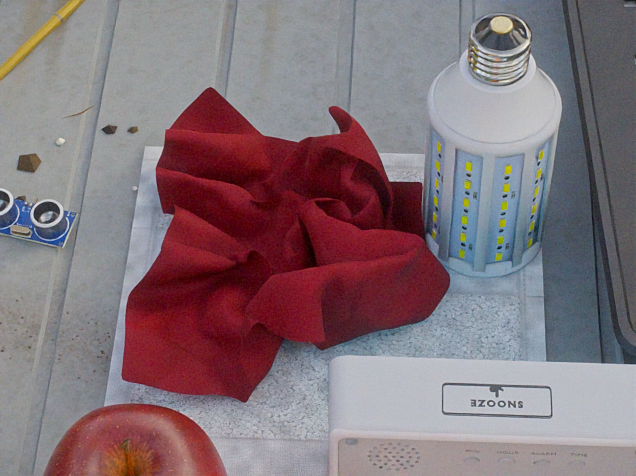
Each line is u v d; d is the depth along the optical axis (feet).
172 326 2.538
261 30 2.966
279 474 2.382
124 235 2.678
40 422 2.472
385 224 2.554
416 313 2.507
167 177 2.639
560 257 2.637
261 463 2.393
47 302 2.602
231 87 2.880
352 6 3.018
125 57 2.929
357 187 2.532
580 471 2.226
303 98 2.861
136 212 2.689
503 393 2.201
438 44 2.938
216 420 2.440
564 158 2.767
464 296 2.574
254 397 2.464
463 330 2.534
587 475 2.233
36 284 2.619
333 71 2.900
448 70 2.428
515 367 2.225
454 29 2.960
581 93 2.611
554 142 2.428
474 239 2.533
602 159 2.530
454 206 2.496
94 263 2.643
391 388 2.207
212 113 2.730
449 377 2.216
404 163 2.747
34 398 2.499
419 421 2.176
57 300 2.613
